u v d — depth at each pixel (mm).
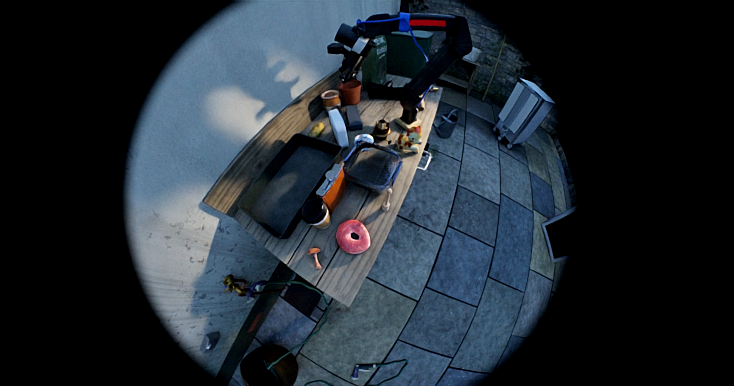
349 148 566
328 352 872
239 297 669
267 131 487
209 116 303
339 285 369
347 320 985
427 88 424
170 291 291
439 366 704
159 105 167
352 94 635
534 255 914
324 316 1012
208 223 419
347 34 308
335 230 437
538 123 1067
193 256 382
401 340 871
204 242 419
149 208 218
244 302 720
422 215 1285
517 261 946
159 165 223
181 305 333
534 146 1482
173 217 294
